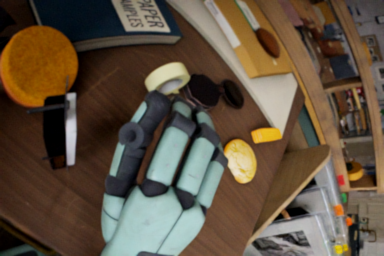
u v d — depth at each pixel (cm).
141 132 8.2
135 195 9.5
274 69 33.8
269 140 38.3
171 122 8.9
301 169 59.9
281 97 42.1
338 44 131.7
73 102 6.5
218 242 30.2
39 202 10.9
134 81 15.2
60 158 8.8
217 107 26.4
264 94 35.5
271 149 40.6
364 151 405.0
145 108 7.5
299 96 54.5
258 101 34.2
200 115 11.3
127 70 13.9
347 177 96.6
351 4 123.6
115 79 13.3
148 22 11.0
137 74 15.1
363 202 329.8
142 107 7.4
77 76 9.7
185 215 11.9
